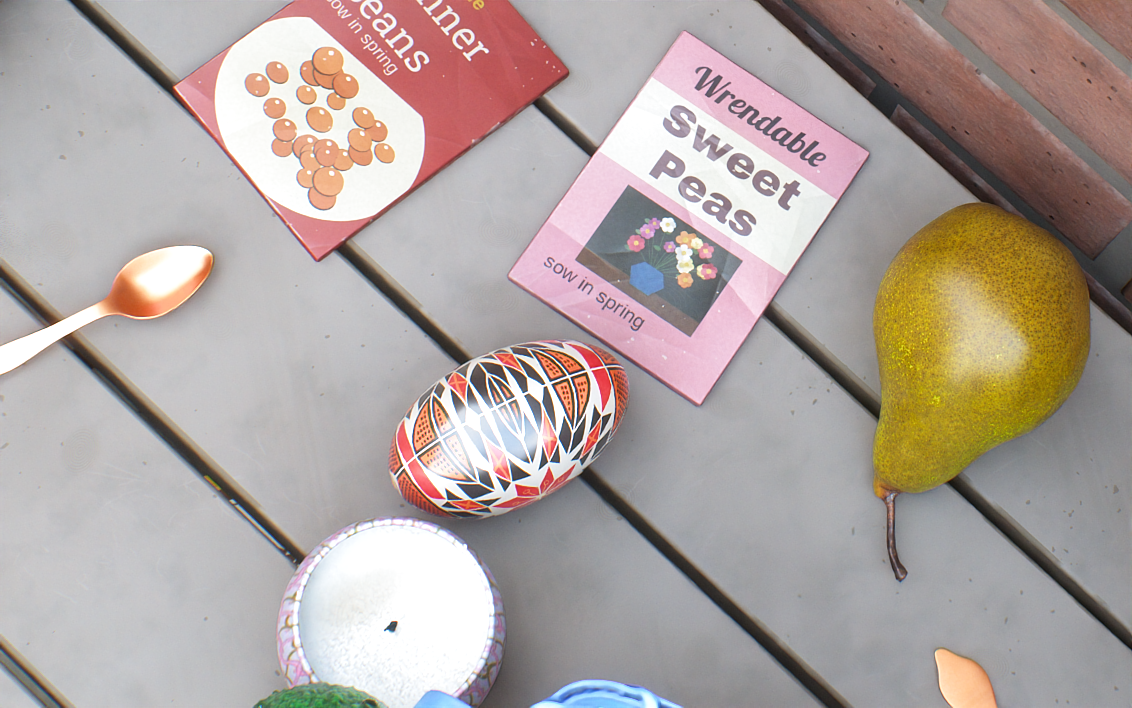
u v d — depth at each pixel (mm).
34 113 1075
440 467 1005
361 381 1058
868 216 1111
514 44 1109
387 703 983
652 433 1068
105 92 1082
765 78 1125
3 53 1081
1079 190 1098
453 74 1101
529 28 1113
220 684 1012
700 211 1097
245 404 1048
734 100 1115
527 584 1041
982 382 1026
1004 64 1070
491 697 1025
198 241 1067
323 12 1102
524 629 1035
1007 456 1086
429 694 809
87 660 1008
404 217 1082
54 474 1029
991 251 1034
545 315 1077
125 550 1023
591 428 1020
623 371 1038
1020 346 1024
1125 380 1104
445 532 991
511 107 1100
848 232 1108
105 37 1089
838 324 1094
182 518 1030
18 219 1059
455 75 1101
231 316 1059
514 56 1108
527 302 1078
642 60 1120
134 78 1085
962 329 1025
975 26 1065
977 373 1025
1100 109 1042
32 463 1029
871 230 1110
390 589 999
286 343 1058
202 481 1036
